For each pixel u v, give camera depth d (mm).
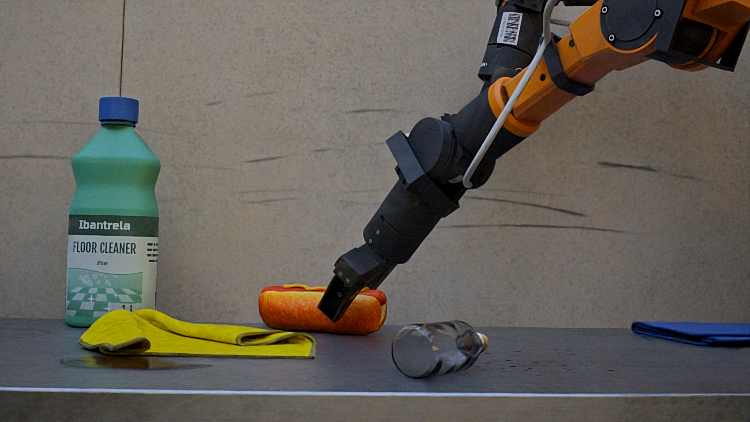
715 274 1135
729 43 666
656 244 1128
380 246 876
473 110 783
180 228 1068
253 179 1079
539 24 996
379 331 986
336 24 1099
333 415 559
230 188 1076
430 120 820
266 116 1085
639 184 1130
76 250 933
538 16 993
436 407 566
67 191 1056
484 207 1107
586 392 581
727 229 1139
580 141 1125
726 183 1142
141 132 1068
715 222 1138
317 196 1087
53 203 1053
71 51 1064
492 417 569
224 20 1085
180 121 1074
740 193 1144
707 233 1136
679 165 1137
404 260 890
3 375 586
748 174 1146
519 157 1115
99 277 927
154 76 1073
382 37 1105
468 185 815
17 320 996
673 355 810
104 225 930
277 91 1088
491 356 773
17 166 1051
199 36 1081
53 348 744
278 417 555
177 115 1074
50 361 662
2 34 1057
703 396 585
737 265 1139
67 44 1064
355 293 890
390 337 921
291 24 1094
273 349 762
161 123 1071
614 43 645
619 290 1120
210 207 1072
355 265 847
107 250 928
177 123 1073
